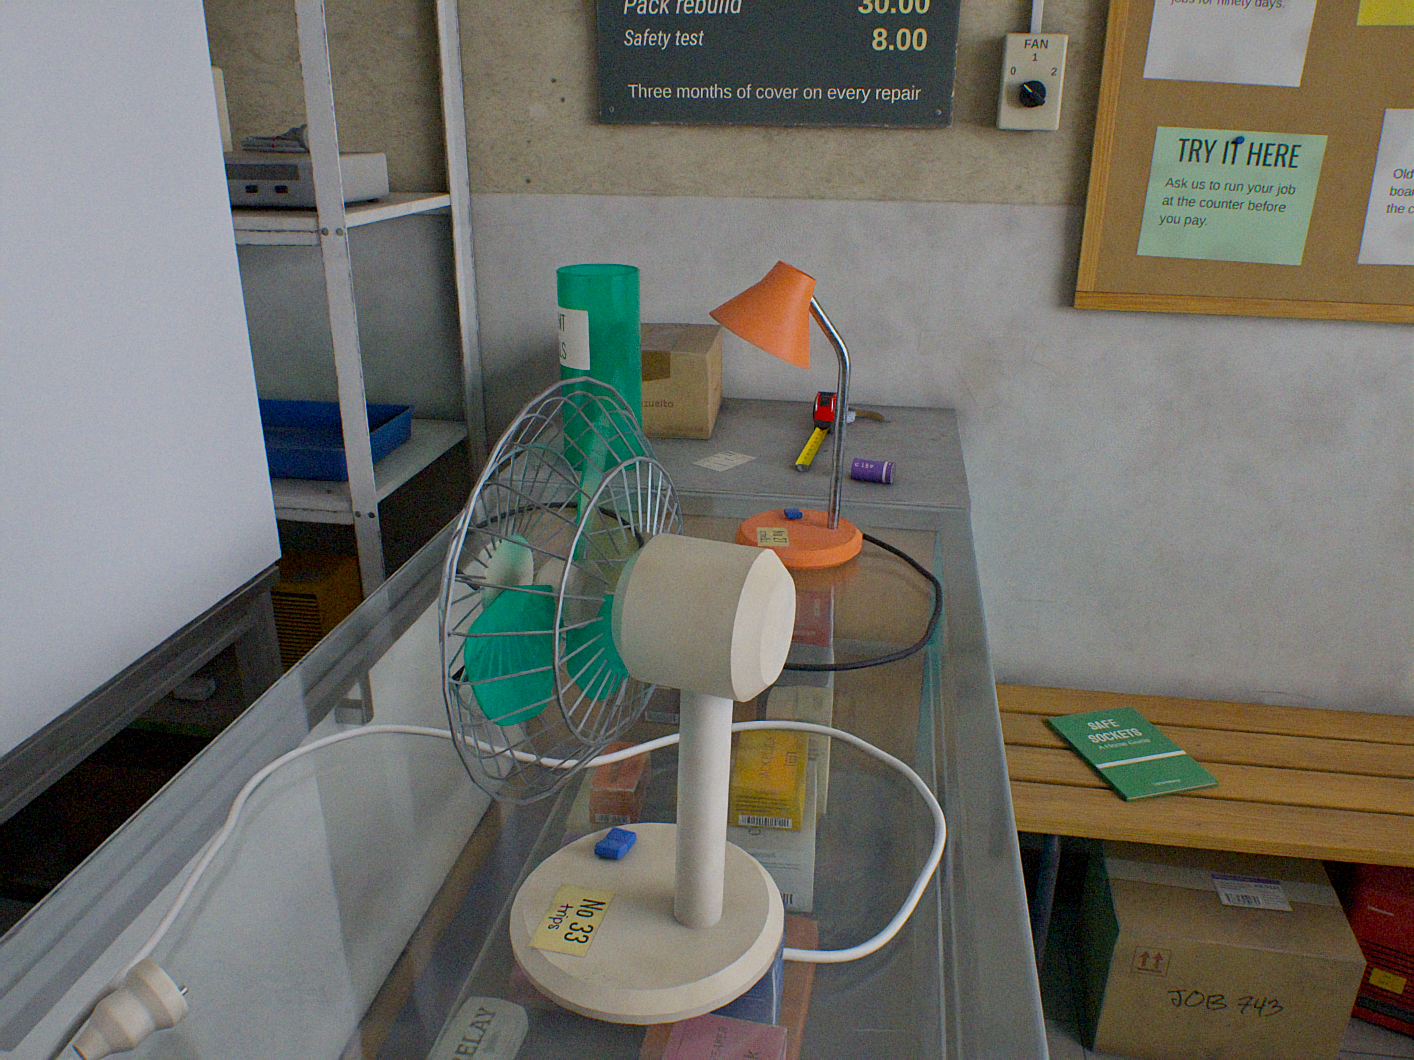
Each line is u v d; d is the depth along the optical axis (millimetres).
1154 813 1430
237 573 1225
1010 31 1432
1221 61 1386
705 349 1445
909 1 1423
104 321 988
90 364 975
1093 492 1641
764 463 1370
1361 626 1647
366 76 1593
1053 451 1629
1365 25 1344
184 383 1108
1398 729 1623
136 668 1076
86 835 1778
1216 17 1369
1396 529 1584
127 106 993
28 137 882
